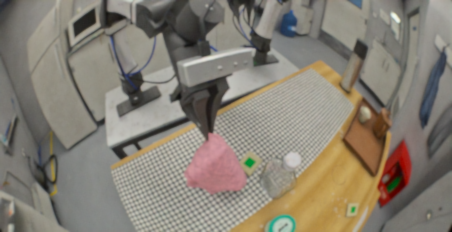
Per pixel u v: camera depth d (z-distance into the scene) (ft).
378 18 3.854
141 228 0.942
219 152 0.959
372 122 1.708
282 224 0.919
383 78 4.787
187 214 1.092
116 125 1.821
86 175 3.227
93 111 3.779
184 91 0.777
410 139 1.706
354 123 1.689
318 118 1.723
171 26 0.764
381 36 4.419
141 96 1.984
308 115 1.746
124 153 1.916
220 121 1.658
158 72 2.473
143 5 0.727
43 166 2.390
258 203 1.171
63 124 2.986
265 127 1.630
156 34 0.871
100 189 3.096
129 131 1.783
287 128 1.631
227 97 2.173
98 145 3.930
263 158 1.423
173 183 1.248
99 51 2.961
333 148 1.481
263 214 1.113
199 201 1.170
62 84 2.448
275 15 2.097
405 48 2.273
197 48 0.869
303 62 6.925
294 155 0.882
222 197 1.199
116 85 3.910
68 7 1.579
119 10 0.924
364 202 1.011
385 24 3.521
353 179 1.227
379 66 4.789
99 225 2.352
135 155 1.376
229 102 2.234
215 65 0.627
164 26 0.848
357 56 1.613
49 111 2.290
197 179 0.958
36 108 2.387
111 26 1.144
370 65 5.346
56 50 1.724
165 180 1.258
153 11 0.747
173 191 1.204
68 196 2.454
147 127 1.836
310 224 1.010
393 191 2.084
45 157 2.826
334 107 1.843
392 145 2.729
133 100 1.921
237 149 1.475
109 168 3.550
